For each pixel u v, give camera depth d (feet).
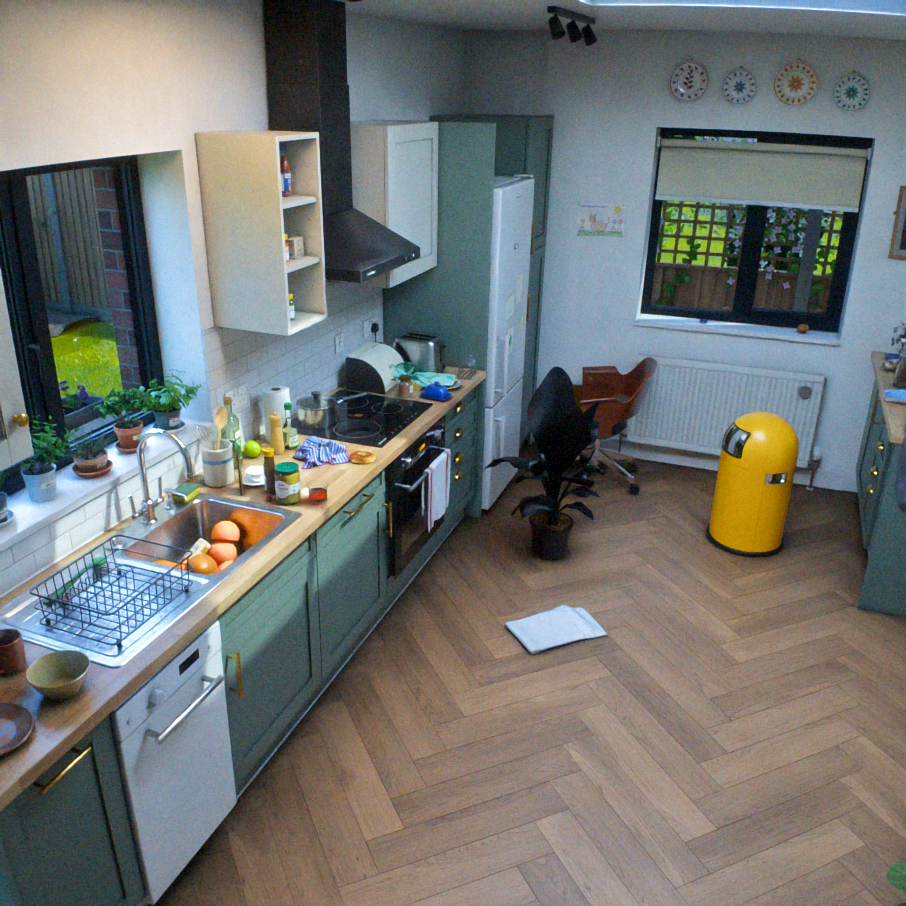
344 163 11.687
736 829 9.497
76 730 6.627
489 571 14.462
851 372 16.709
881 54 14.558
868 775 10.220
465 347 15.028
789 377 16.851
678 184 16.908
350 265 10.959
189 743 8.291
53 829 6.747
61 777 6.519
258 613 9.212
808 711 11.328
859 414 16.934
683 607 13.564
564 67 16.663
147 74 9.056
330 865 9.027
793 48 15.073
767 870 8.962
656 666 12.181
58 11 7.783
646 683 11.833
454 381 14.158
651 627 13.050
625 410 16.379
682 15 12.183
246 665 9.206
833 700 11.530
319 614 10.617
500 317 14.988
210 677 8.287
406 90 14.976
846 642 12.752
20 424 6.740
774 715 11.257
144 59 8.973
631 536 15.666
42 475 8.812
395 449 11.729
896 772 10.247
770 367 17.087
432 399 13.613
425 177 13.671
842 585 14.219
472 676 11.910
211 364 10.859
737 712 11.309
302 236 10.893
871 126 15.052
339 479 10.813
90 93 8.363
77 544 9.163
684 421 17.983
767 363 17.244
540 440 13.816
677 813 9.720
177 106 9.583
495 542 15.382
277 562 9.148
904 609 13.302
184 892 8.665
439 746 10.663
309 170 10.559
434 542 14.295
